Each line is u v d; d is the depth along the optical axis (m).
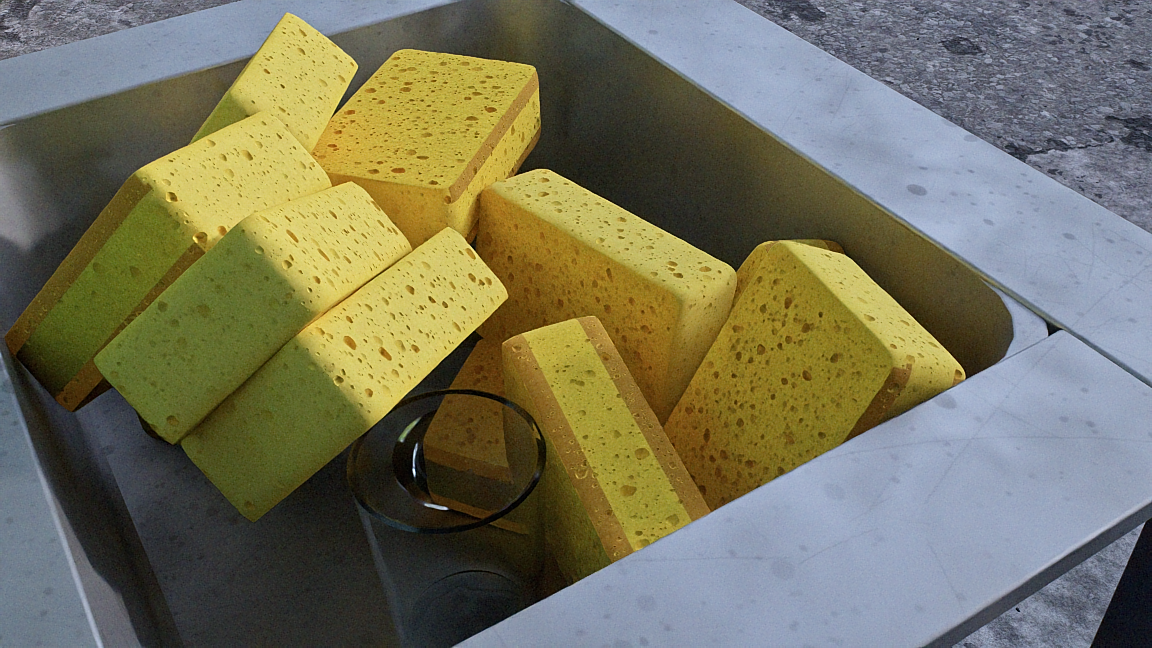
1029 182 0.472
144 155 0.575
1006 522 0.333
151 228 0.381
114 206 0.384
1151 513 0.344
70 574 0.327
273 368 0.368
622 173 0.627
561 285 0.489
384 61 0.621
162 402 0.371
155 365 0.368
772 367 0.410
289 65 0.469
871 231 0.470
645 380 0.471
